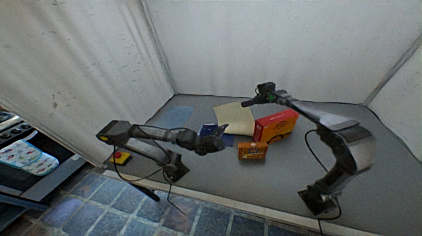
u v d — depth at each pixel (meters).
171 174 0.653
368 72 0.912
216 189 0.640
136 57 0.940
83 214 1.264
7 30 0.458
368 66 0.888
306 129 0.898
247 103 0.712
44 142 1.245
